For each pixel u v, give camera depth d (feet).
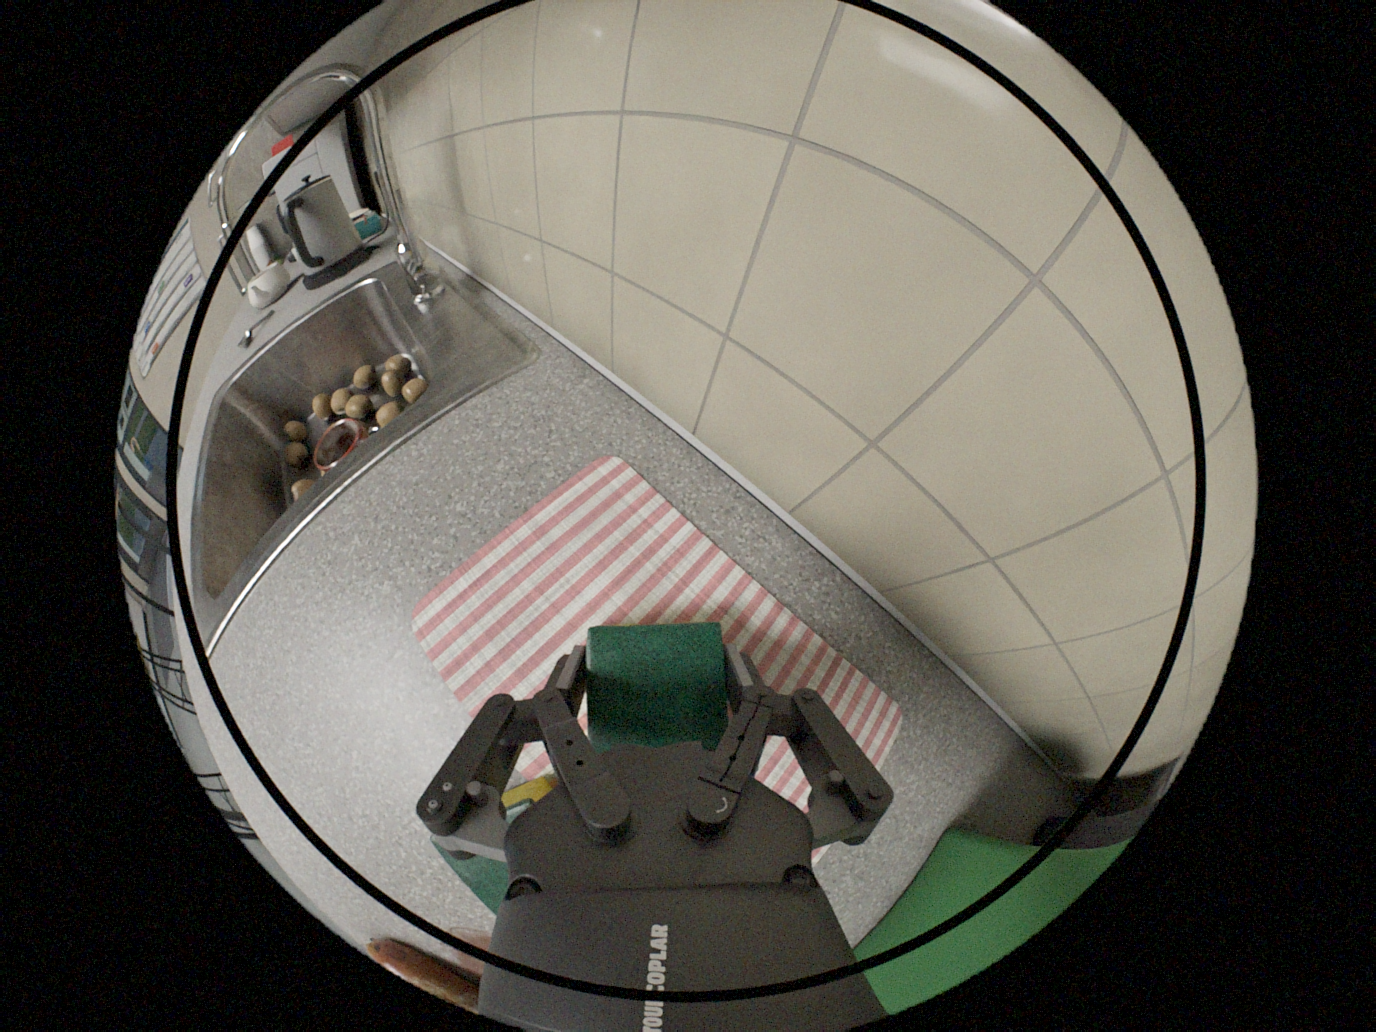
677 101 0.233
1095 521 0.202
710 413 0.667
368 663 0.364
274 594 0.327
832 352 0.389
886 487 0.465
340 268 0.961
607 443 0.728
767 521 0.705
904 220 0.214
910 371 0.326
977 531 0.372
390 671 0.375
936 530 0.434
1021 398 0.233
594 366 0.853
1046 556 0.286
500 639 0.463
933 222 0.195
